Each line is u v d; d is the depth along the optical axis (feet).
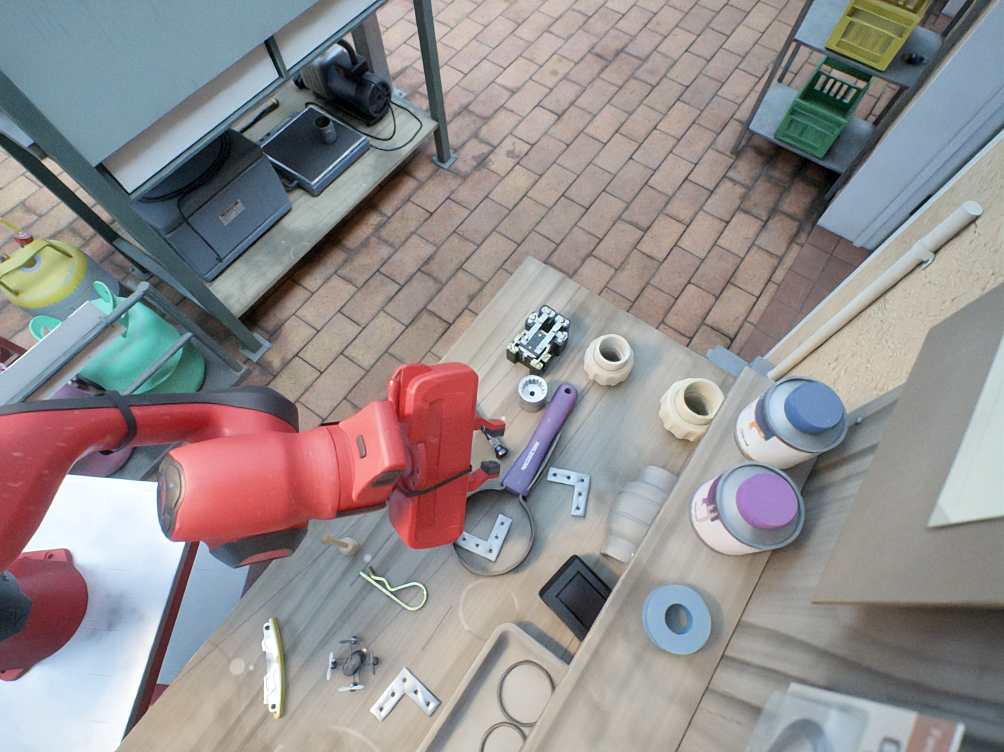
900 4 5.586
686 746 1.389
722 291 6.162
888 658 0.907
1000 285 1.057
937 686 0.781
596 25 7.950
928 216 2.440
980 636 0.764
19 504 1.154
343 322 5.928
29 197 6.550
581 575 2.183
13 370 3.650
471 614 2.233
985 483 0.751
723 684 1.405
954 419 0.926
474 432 2.540
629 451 2.514
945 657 0.799
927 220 2.418
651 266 6.275
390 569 2.297
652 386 2.645
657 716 1.449
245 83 4.064
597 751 1.416
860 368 2.070
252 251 5.489
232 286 5.323
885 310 2.208
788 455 1.570
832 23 5.670
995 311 1.016
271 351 5.776
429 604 2.245
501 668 2.148
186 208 4.617
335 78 5.882
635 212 6.586
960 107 4.775
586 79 7.492
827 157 6.458
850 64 5.456
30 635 2.421
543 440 2.445
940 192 2.493
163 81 3.483
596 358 2.496
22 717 2.478
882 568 0.863
